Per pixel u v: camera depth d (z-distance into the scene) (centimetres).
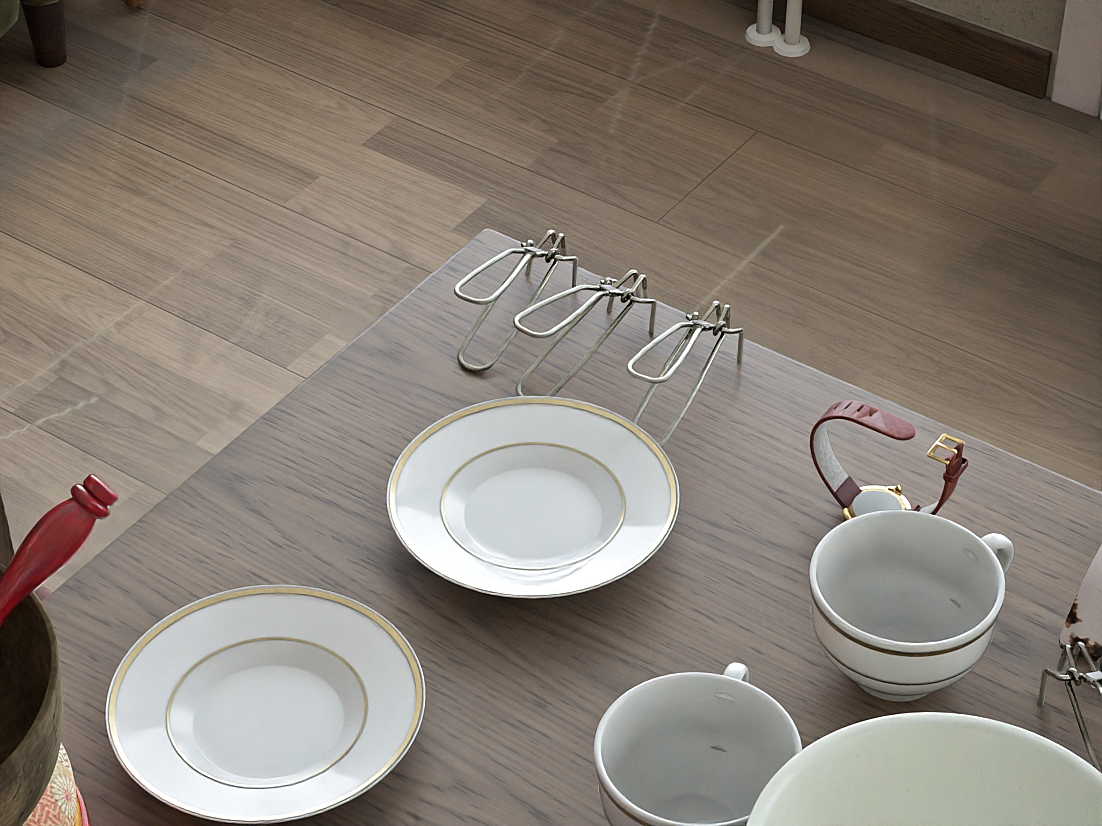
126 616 121.6
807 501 127.4
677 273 262.0
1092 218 268.6
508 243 143.3
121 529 234.0
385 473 129.1
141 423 245.0
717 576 123.4
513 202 271.2
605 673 118.7
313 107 284.7
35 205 271.3
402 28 296.7
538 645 120.1
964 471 129.0
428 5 300.4
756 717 110.4
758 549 124.8
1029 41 282.9
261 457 130.0
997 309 257.3
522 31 296.1
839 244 265.5
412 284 260.8
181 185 273.8
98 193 272.8
